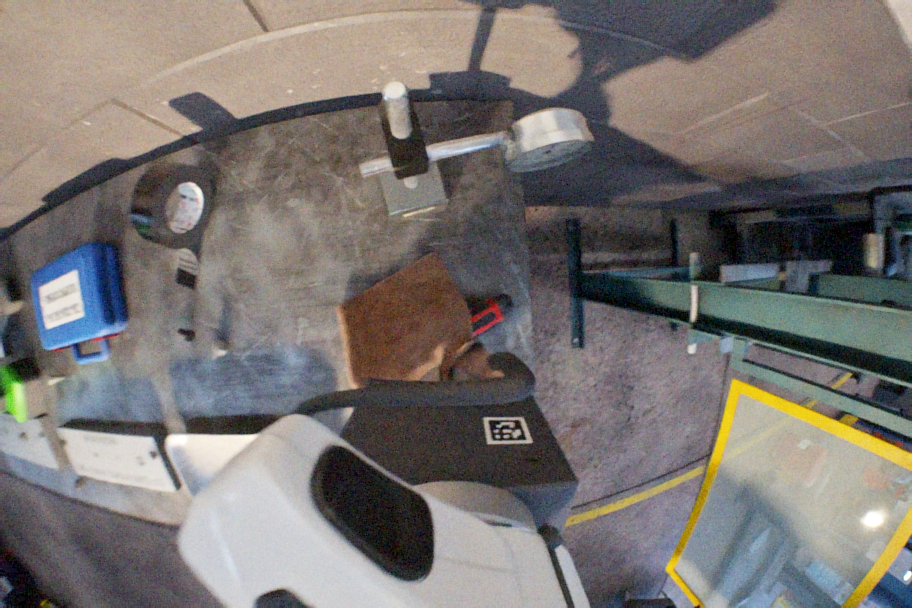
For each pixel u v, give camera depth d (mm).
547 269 1295
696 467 1688
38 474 247
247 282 306
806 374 1840
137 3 75
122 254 265
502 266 349
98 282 227
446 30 210
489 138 168
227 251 296
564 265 1304
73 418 268
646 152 552
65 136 138
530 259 1277
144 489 311
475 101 315
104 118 156
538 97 349
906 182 338
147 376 294
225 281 301
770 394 424
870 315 246
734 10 137
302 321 324
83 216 238
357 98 307
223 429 324
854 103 182
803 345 377
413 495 63
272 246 305
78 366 264
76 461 251
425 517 59
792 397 1835
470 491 93
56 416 258
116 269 258
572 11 185
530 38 228
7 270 195
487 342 360
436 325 304
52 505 942
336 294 326
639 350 1435
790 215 916
